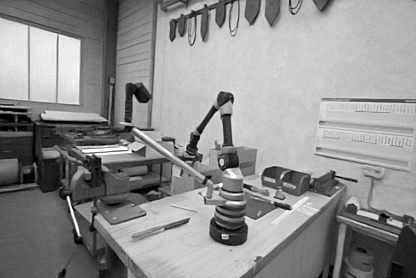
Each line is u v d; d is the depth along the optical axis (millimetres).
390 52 1771
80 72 5160
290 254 1193
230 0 2901
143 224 999
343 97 2015
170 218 1079
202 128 1140
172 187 1804
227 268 758
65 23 4785
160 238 901
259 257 833
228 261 795
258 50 2642
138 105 4750
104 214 1029
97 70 5403
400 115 1734
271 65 2525
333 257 2095
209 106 3240
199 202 1308
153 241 876
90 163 1028
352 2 1950
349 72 1978
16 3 4170
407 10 1691
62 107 4940
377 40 1829
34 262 1935
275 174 1895
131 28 4928
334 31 2057
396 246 905
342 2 2005
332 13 2066
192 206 1242
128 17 5064
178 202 1280
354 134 1958
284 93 2421
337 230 2068
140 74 4665
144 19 4519
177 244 871
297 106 2321
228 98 970
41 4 4445
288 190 1598
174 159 875
